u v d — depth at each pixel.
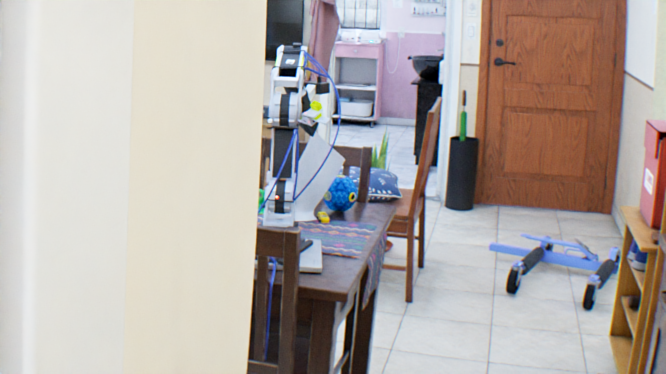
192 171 0.322
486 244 4.301
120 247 0.236
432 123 3.464
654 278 2.247
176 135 0.306
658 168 2.484
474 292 3.579
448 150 5.270
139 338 0.282
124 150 0.236
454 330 3.153
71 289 0.210
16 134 0.194
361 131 8.096
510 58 5.099
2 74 0.195
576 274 3.706
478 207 5.098
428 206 5.175
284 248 1.740
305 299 1.869
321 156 2.389
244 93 0.379
